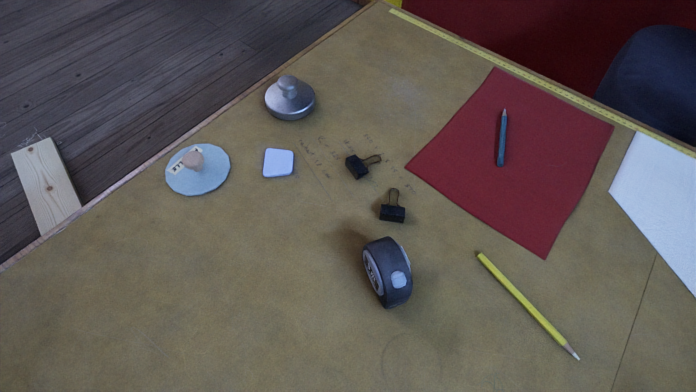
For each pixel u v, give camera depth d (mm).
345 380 372
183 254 438
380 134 552
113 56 1825
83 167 1461
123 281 417
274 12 2081
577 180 519
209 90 1723
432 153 535
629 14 1302
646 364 392
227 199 481
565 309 420
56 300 403
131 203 472
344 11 2114
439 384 374
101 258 431
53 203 1339
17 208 1352
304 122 559
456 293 425
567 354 394
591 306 423
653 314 421
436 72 634
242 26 1999
